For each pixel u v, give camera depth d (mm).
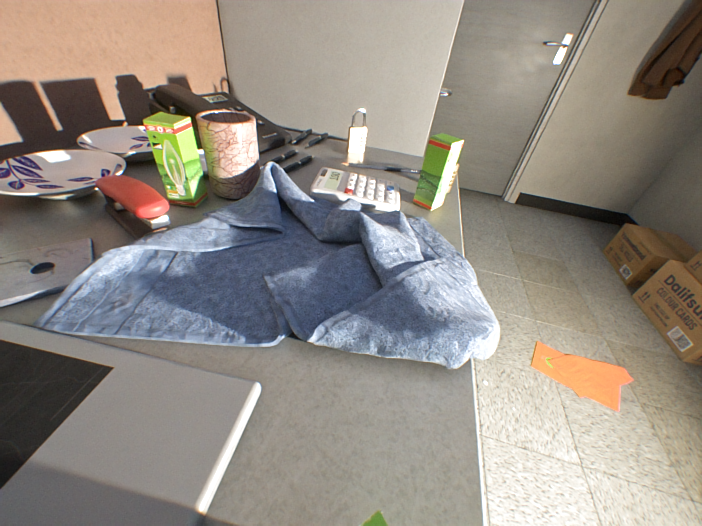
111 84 561
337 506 169
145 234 330
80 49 500
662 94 1688
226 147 380
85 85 520
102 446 165
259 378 223
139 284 278
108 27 532
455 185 577
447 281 314
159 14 619
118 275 283
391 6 672
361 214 329
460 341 236
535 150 2112
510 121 2109
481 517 172
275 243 354
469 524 169
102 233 337
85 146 449
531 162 2165
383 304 269
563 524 764
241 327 253
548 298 1480
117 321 244
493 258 1709
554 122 1985
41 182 392
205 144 384
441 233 425
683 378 1182
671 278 1378
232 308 268
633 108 1839
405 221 401
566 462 883
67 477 153
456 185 578
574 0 1680
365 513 168
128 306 257
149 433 173
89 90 528
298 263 329
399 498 175
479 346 265
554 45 1771
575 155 2069
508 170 2308
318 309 267
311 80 807
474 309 297
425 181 461
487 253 1743
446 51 696
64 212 361
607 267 1774
